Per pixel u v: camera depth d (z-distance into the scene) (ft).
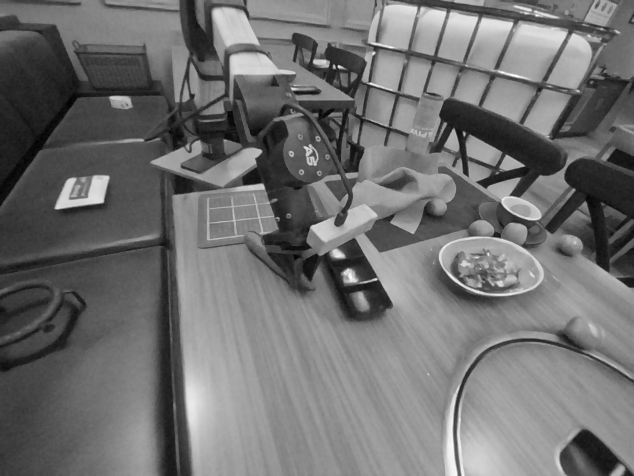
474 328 1.384
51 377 1.729
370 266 1.536
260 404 1.013
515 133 2.569
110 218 2.943
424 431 1.007
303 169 0.917
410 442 0.975
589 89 11.508
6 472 1.353
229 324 1.242
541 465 0.961
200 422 0.945
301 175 0.915
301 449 0.923
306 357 1.171
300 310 1.345
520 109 4.191
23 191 3.127
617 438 1.052
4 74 3.547
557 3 10.670
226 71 1.139
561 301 1.597
